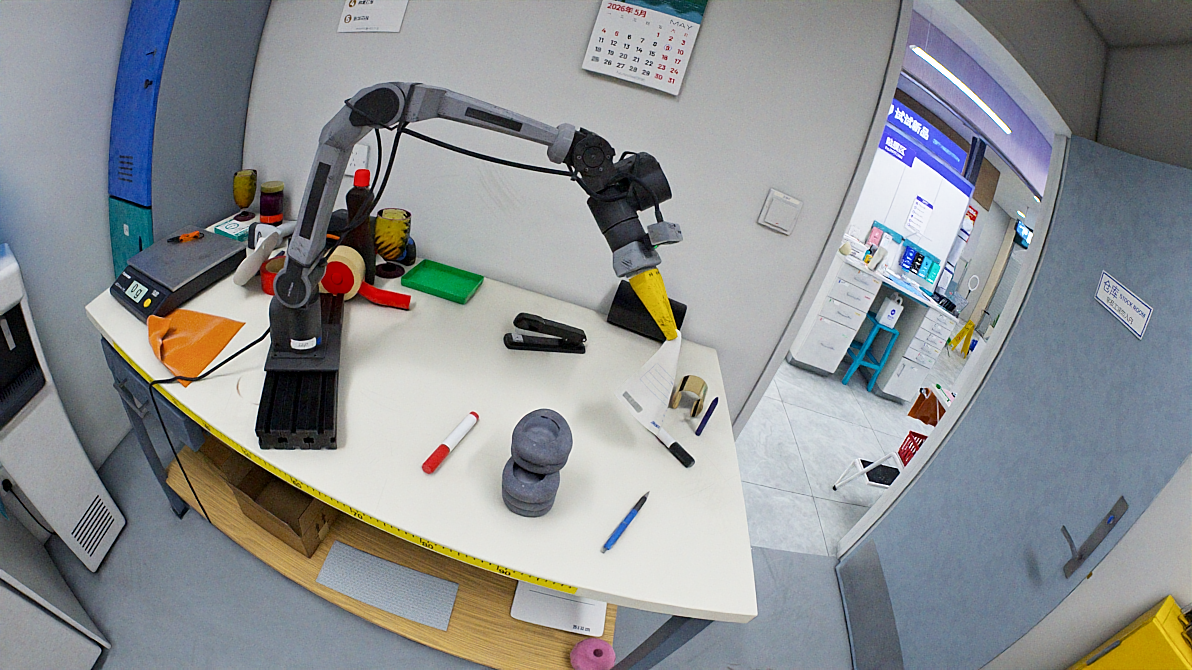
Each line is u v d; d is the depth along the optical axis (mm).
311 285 549
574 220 1008
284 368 564
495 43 824
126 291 542
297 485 483
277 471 480
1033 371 788
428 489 539
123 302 529
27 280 322
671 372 619
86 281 640
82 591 343
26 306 260
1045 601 402
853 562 1411
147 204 652
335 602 830
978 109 2199
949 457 1108
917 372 2885
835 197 884
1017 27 451
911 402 3201
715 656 1119
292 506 1001
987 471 895
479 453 620
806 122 816
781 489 1899
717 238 981
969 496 940
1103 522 309
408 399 667
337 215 928
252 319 691
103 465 765
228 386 541
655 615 1231
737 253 990
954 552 901
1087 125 470
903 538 1188
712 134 870
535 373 821
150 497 846
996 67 1740
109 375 835
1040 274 794
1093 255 514
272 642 744
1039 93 542
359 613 833
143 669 344
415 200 1029
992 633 543
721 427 832
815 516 1781
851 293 2696
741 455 2050
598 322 1056
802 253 963
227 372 562
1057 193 694
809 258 965
